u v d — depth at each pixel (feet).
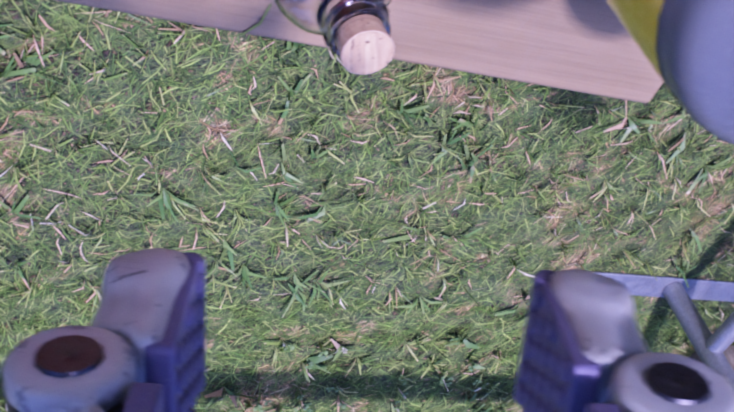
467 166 4.601
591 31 1.435
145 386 0.378
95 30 3.570
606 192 5.009
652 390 0.391
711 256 5.684
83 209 4.177
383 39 0.911
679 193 5.173
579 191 4.947
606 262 5.455
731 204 5.365
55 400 0.365
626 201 5.105
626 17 0.764
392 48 0.921
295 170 4.333
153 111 3.900
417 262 5.022
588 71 1.492
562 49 1.446
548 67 1.465
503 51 1.419
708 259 5.698
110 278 0.442
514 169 4.702
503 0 1.352
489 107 4.362
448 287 5.244
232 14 1.256
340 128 4.223
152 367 0.404
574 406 0.416
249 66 3.863
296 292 4.902
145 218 4.308
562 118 4.534
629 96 1.555
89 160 3.995
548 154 4.687
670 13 0.684
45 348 0.387
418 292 5.207
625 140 4.758
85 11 3.504
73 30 3.546
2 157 3.871
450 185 4.666
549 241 5.182
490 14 1.364
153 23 3.611
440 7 1.333
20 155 3.887
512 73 1.455
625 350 0.419
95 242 4.326
